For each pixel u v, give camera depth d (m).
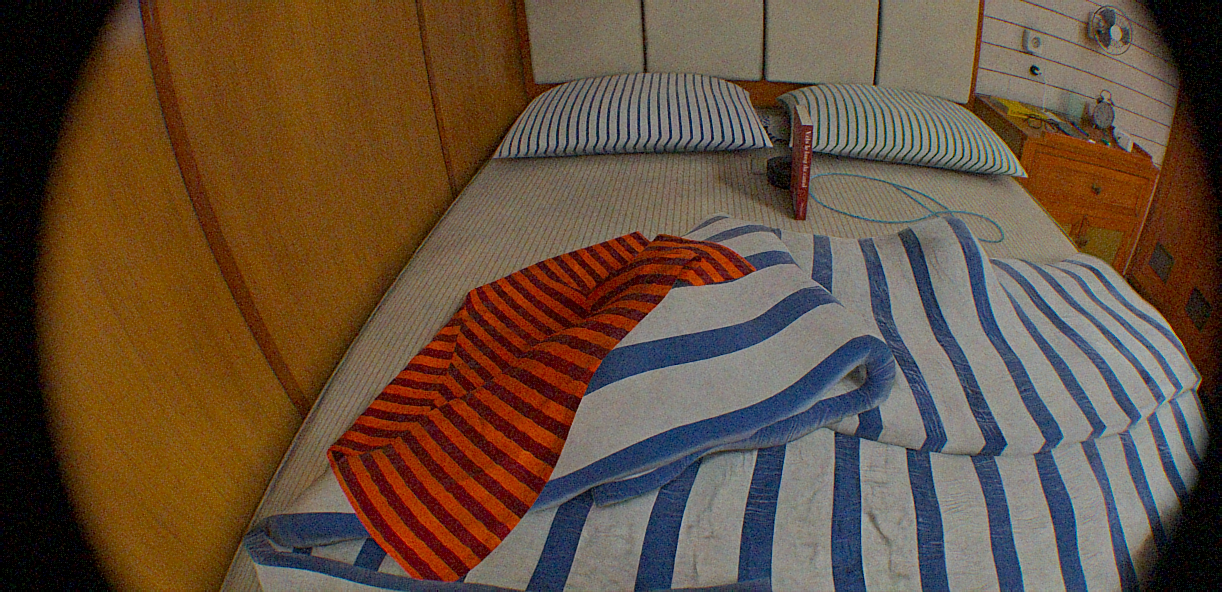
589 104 1.135
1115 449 0.422
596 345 0.503
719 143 1.094
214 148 0.445
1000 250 0.809
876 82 1.344
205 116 0.421
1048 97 1.258
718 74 1.402
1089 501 0.371
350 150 0.725
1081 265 0.692
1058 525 0.370
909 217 0.906
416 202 0.951
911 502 0.438
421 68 0.910
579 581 0.411
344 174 0.717
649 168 1.102
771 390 0.465
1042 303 0.614
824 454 0.499
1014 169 0.971
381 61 0.771
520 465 0.474
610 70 1.431
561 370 0.501
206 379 0.452
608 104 1.127
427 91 0.947
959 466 0.464
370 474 0.462
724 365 0.482
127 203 0.327
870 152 1.052
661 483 0.458
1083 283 0.641
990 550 0.381
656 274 0.562
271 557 0.367
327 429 0.595
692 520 0.451
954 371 0.533
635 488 0.459
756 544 0.427
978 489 0.434
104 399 0.298
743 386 0.467
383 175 0.828
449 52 1.015
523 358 0.563
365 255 0.792
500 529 0.438
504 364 0.669
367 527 0.425
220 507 0.447
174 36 0.341
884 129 1.024
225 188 0.473
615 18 1.333
